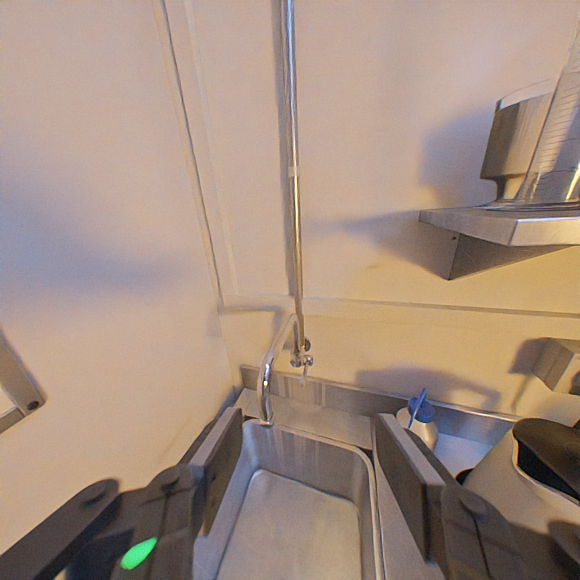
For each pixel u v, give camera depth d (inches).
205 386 21.69
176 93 15.82
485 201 12.62
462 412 17.78
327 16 11.72
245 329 23.01
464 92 11.19
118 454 13.36
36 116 9.15
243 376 25.17
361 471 18.74
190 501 2.06
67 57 10.03
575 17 9.29
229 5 12.87
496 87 10.78
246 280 20.43
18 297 8.91
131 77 12.94
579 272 12.51
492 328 14.41
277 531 20.09
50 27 9.42
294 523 20.51
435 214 11.16
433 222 11.36
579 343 13.30
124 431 13.66
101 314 12.01
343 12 11.46
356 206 14.92
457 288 14.90
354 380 20.97
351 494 21.19
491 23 10.06
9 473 8.93
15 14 8.44
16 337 8.92
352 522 20.28
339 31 11.79
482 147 11.78
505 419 16.82
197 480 2.51
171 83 15.65
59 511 1.99
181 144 17.00
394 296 16.52
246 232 18.44
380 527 14.12
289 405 23.27
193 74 14.20
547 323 13.30
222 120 15.53
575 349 12.84
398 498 2.82
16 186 8.70
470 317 14.58
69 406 10.80
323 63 12.53
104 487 2.17
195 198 18.74
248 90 14.27
